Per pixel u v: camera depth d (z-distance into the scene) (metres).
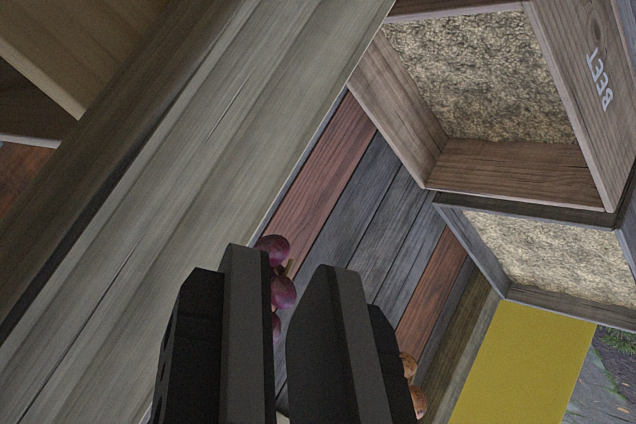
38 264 0.121
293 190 1.183
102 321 0.130
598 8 0.853
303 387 0.102
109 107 0.146
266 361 0.085
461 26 0.999
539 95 1.047
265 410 0.078
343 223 1.299
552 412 1.888
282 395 1.235
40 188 0.140
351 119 1.275
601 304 1.439
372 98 1.110
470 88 1.127
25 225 0.133
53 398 0.125
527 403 1.897
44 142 0.227
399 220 1.440
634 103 1.006
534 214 1.150
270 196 0.159
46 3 0.152
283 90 0.158
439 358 1.613
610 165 0.965
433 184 1.247
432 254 1.562
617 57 0.927
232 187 0.150
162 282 0.139
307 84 0.163
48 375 0.123
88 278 0.127
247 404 0.078
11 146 0.807
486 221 1.381
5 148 0.802
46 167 0.146
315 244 1.246
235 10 0.144
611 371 3.550
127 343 0.135
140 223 0.133
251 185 0.154
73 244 0.123
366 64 1.087
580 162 1.084
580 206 1.037
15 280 0.120
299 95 0.162
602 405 4.216
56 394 0.125
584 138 0.881
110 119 0.141
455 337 1.622
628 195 1.068
